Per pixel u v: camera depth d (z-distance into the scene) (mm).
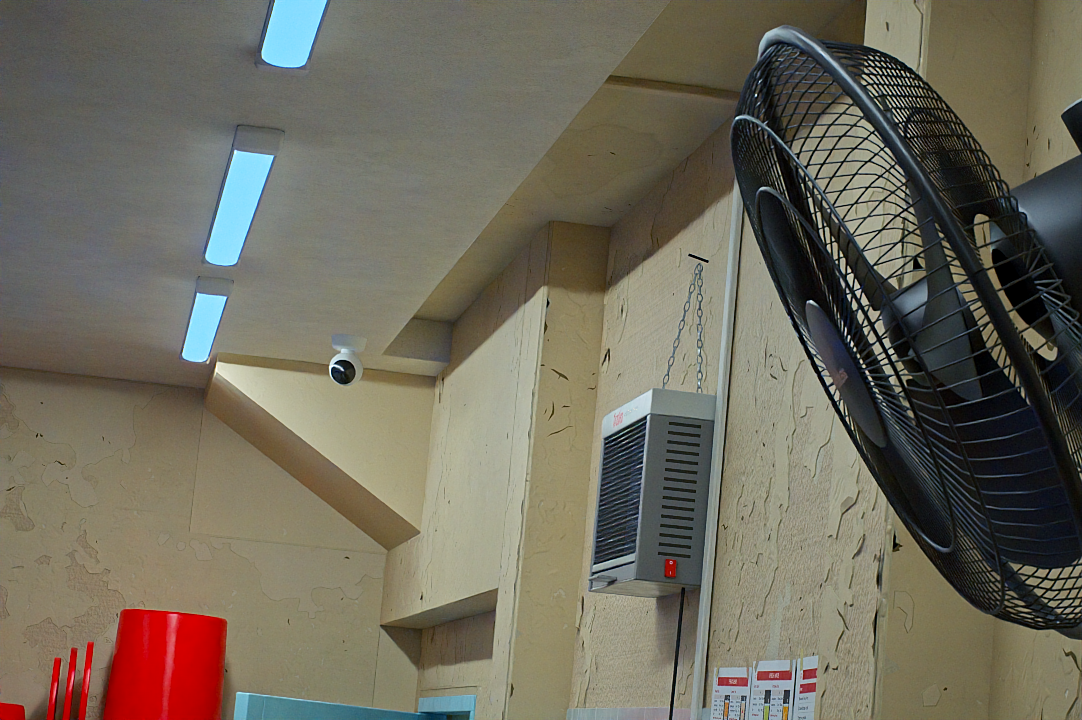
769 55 1719
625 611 4505
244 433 7143
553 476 4981
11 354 6907
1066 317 1710
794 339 3570
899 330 1723
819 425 3392
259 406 6527
